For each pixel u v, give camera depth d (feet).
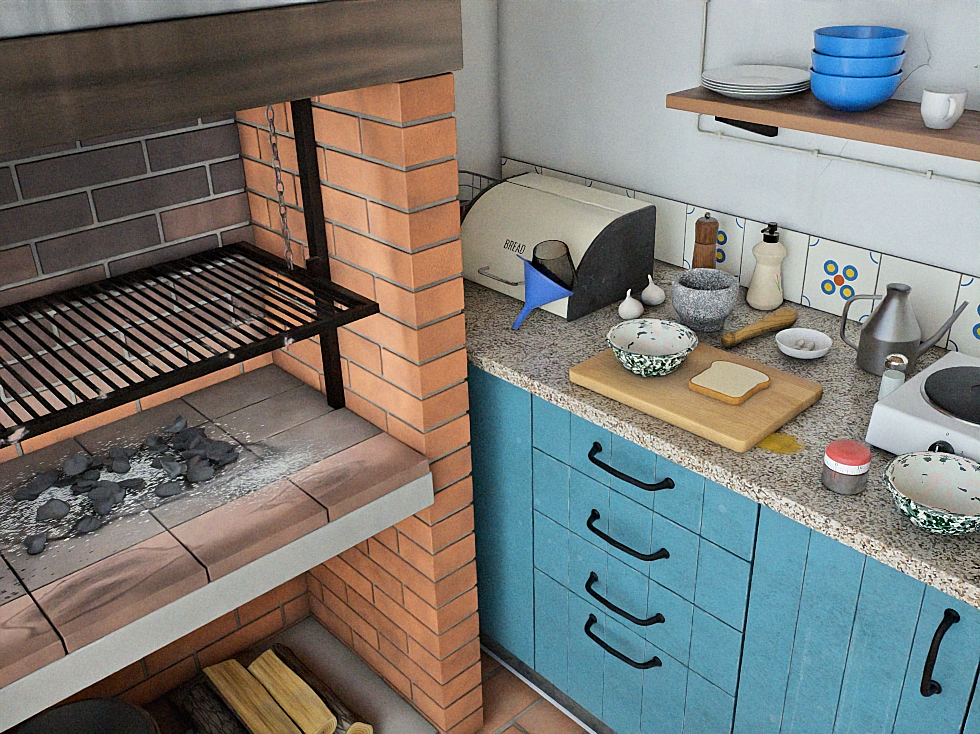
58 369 5.755
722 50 6.214
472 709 6.848
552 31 7.254
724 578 5.085
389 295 5.362
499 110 7.981
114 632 4.503
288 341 4.936
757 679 5.152
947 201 5.449
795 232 6.223
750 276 6.602
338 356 6.013
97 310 5.251
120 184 5.651
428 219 5.076
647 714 6.005
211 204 6.085
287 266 5.783
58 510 4.962
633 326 5.576
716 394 5.105
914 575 4.034
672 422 5.021
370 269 5.422
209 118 5.890
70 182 5.448
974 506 4.238
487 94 7.835
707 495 4.975
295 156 5.629
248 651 7.526
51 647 4.304
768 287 6.234
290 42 4.151
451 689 6.595
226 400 6.303
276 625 7.653
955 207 5.426
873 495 4.416
